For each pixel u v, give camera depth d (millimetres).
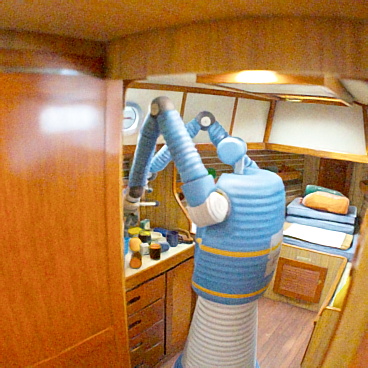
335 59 559
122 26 804
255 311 1526
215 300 1384
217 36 719
